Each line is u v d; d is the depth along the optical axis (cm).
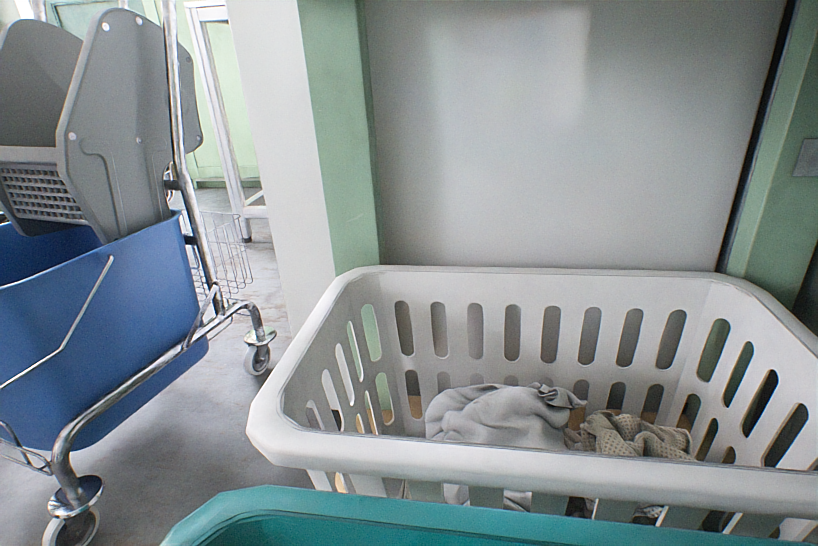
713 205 61.2
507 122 60.7
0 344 61.9
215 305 90.6
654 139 58.8
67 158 66.1
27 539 72.1
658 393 75.7
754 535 35.3
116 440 89.9
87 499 67.8
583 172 62.0
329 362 51.7
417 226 69.4
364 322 69.5
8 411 68.8
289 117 65.1
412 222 69.3
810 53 46.0
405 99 61.5
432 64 59.1
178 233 82.4
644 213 63.1
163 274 80.4
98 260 69.1
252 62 62.6
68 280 65.4
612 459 32.6
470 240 69.0
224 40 218.3
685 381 59.2
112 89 71.1
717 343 62.6
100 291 70.1
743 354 61.8
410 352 80.2
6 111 76.5
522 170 63.2
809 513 29.5
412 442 35.0
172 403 98.7
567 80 57.4
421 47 58.4
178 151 77.9
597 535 27.6
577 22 54.5
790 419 61.0
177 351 82.3
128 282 74.3
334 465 34.8
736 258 58.3
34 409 67.5
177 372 86.5
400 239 70.8
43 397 66.6
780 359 45.5
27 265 86.0
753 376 49.1
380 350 71.4
